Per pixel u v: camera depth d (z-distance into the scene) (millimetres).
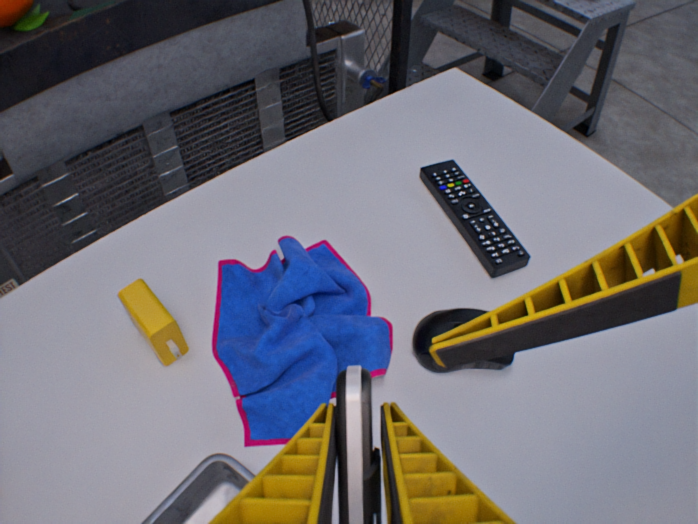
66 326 542
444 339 170
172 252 611
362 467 143
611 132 1970
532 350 527
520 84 2172
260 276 585
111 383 500
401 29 881
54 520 405
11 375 499
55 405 481
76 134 643
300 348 487
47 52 536
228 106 796
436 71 1841
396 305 564
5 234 672
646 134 1978
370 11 2626
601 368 510
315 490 104
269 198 668
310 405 462
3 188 624
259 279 582
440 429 474
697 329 537
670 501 413
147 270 593
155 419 477
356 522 138
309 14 679
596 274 153
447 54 2324
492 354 170
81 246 777
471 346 166
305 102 889
